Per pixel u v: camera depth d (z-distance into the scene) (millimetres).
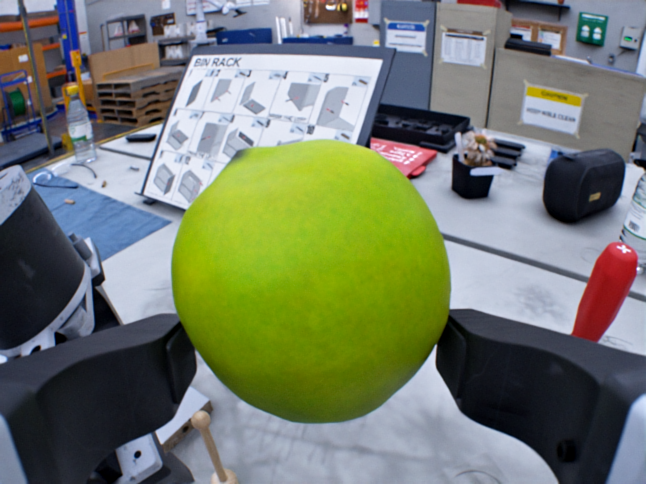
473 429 340
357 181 76
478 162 729
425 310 81
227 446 329
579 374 64
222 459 318
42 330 129
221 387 386
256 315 72
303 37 5556
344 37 5490
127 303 496
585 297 259
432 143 1016
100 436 72
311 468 313
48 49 8327
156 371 83
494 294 508
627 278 227
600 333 256
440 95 2479
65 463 59
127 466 110
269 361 74
